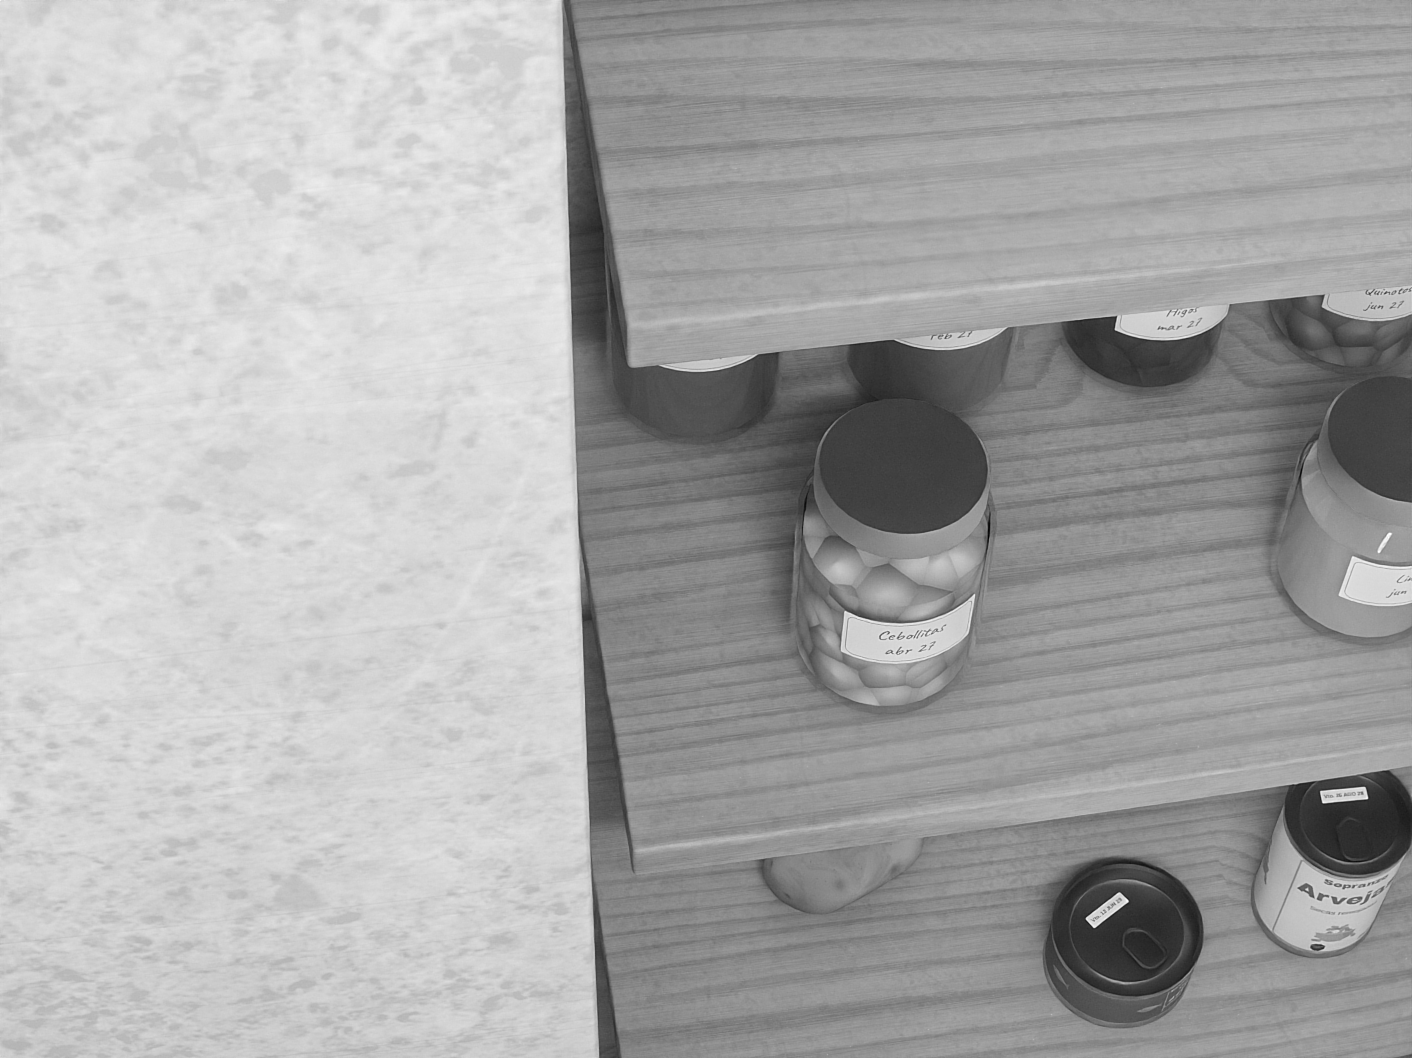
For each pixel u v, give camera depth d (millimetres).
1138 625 1220
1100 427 1286
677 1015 1475
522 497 532
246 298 473
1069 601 1227
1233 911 1516
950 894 1521
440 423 510
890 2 966
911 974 1491
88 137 436
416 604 555
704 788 1168
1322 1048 1465
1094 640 1215
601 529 1247
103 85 427
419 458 517
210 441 503
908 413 1128
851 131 928
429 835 631
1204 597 1230
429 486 525
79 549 523
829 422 1285
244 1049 707
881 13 963
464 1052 727
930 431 1123
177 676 563
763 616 1220
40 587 531
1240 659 1210
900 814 1162
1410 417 1164
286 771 599
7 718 566
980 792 1168
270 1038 704
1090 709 1194
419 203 461
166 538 525
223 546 530
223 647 557
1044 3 968
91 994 671
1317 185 918
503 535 541
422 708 587
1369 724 1190
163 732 579
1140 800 1184
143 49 422
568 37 1263
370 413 504
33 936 643
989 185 914
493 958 685
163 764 590
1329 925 1467
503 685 584
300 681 571
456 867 645
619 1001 1479
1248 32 962
